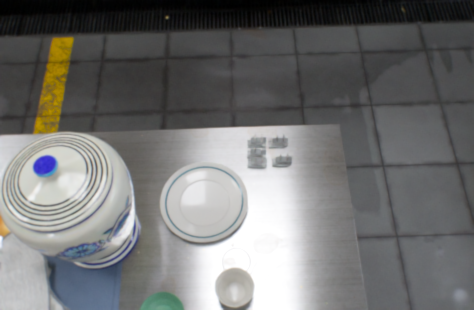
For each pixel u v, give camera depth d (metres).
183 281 0.893
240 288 0.881
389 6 2.303
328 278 0.892
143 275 0.899
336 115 2.009
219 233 0.923
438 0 2.317
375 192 1.839
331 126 1.050
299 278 0.892
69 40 2.228
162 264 0.909
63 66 2.155
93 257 0.796
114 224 0.737
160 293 0.863
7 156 1.026
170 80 2.109
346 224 0.942
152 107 2.042
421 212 1.797
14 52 2.198
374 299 1.648
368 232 1.763
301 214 0.953
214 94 2.069
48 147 0.732
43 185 0.691
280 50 2.181
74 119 2.018
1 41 2.231
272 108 2.030
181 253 0.918
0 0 2.359
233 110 2.028
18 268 0.896
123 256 0.905
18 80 2.121
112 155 0.755
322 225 0.941
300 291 0.881
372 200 1.823
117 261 0.901
